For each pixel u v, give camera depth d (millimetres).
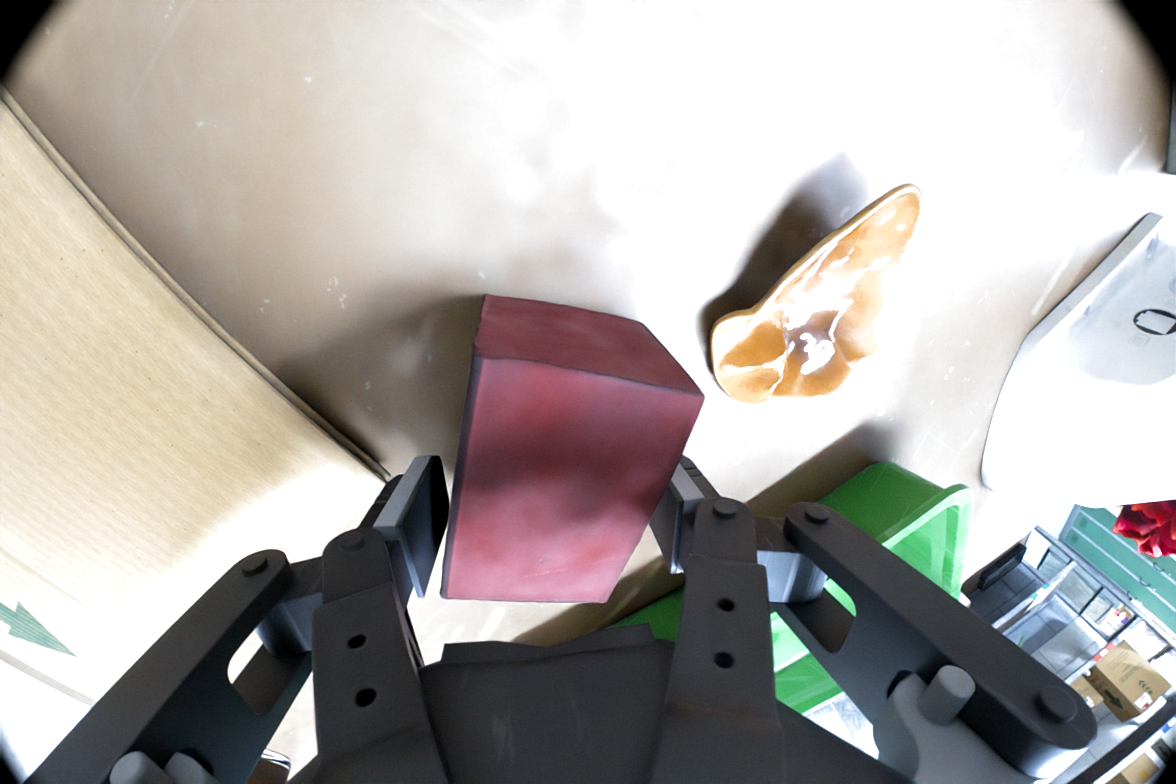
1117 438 134
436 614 184
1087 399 144
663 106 93
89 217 66
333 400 119
